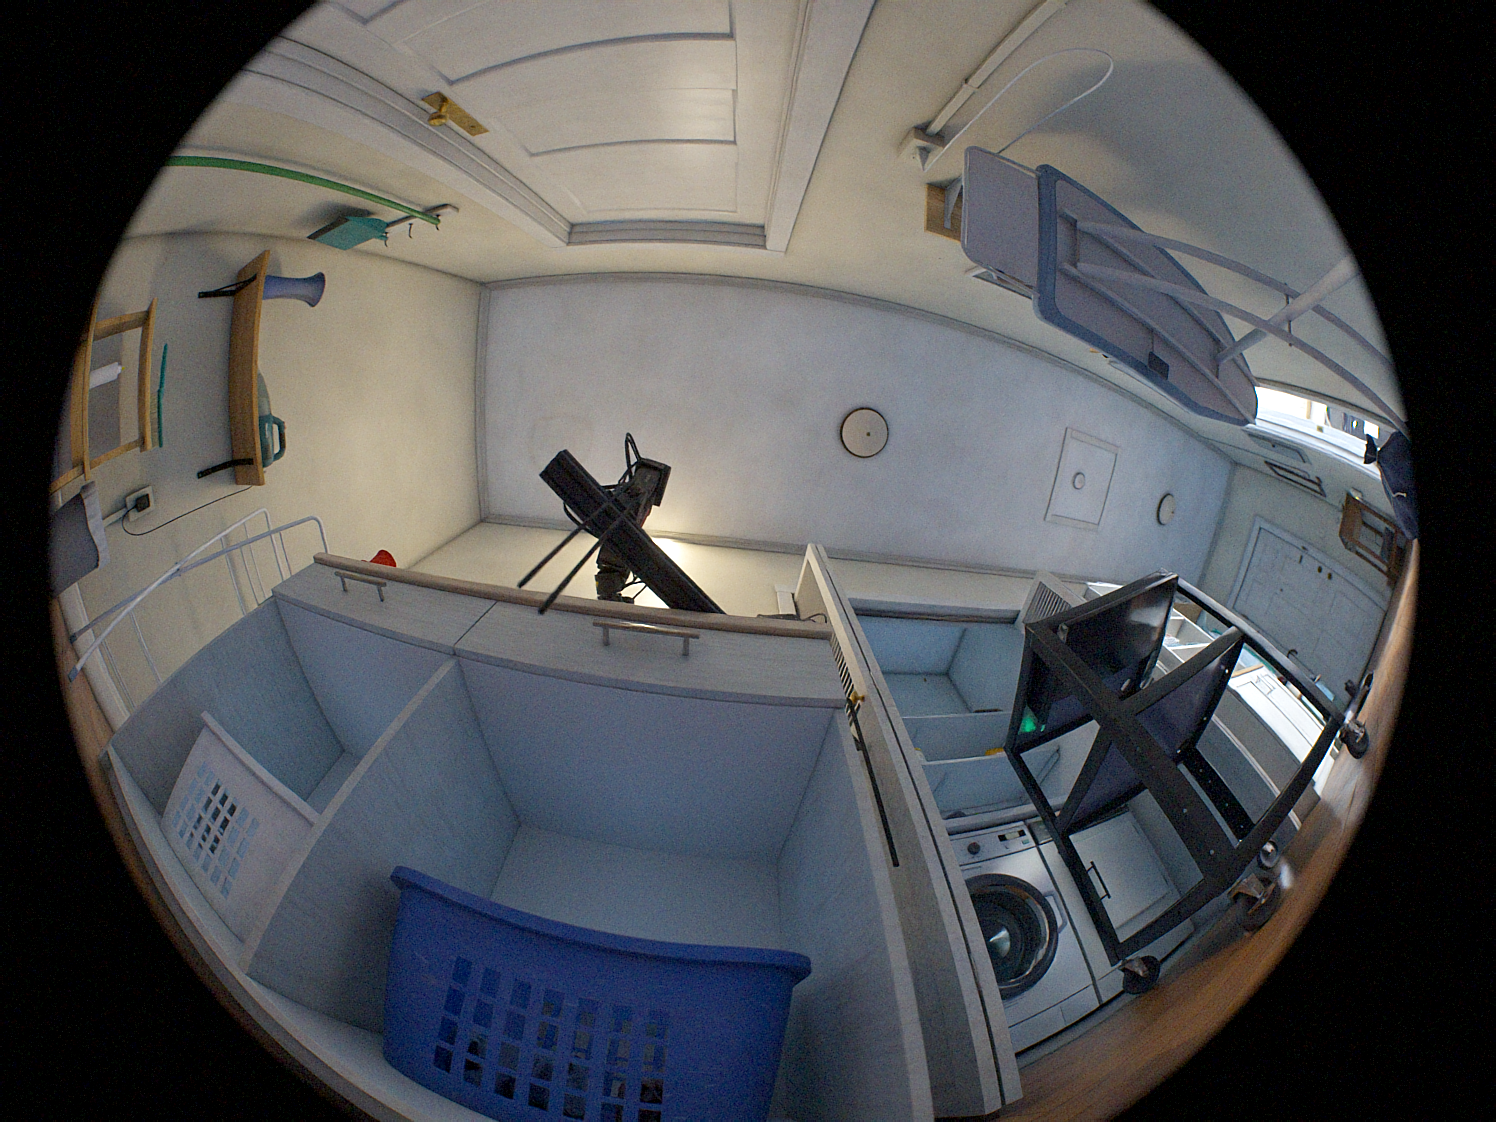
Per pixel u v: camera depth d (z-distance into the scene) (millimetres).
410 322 1462
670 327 2124
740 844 721
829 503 2490
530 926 262
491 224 1102
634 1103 114
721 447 2379
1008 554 2586
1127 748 530
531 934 264
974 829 1060
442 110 407
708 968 263
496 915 261
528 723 601
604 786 655
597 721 589
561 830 735
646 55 404
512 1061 141
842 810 452
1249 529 1929
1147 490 2340
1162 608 833
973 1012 243
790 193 917
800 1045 299
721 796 652
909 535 2553
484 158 695
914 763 732
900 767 723
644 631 611
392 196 663
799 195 922
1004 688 2215
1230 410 511
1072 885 740
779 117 634
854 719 779
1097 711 649
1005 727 2017
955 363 2137
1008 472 2370
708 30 339
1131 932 464
